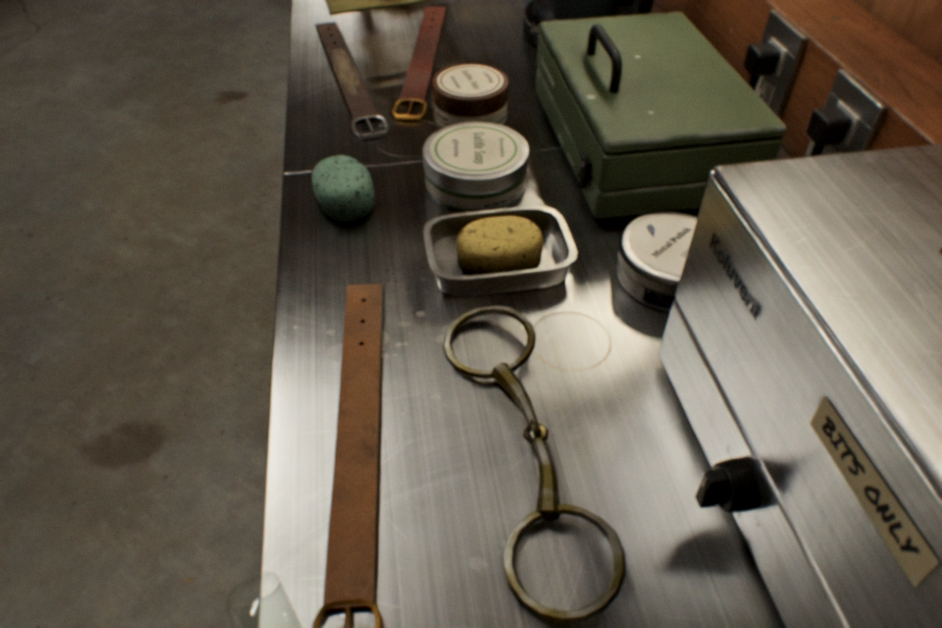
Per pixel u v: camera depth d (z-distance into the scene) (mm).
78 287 1927
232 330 1808
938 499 266
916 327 322
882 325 324
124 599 1317
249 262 1996
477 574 427
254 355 1747
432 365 546
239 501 1461
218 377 1697
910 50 671
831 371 323
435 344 561
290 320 581
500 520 453
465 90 759
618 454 487
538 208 646
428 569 430
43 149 2423
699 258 446
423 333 570
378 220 676
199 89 2720
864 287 342
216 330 1808
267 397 1653
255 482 1492
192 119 2560
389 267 627
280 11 3244
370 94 851
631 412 513
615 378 535
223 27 3123
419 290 606
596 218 663
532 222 611
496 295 601
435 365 546
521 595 411
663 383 532
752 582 423
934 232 371
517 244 589
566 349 556
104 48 2981
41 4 3320
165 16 3212
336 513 451
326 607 408
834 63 663
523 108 825
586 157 654
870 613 315
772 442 383
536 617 409
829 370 324
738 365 411
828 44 682
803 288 342
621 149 607
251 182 2275
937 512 267
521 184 687
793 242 366
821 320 330
